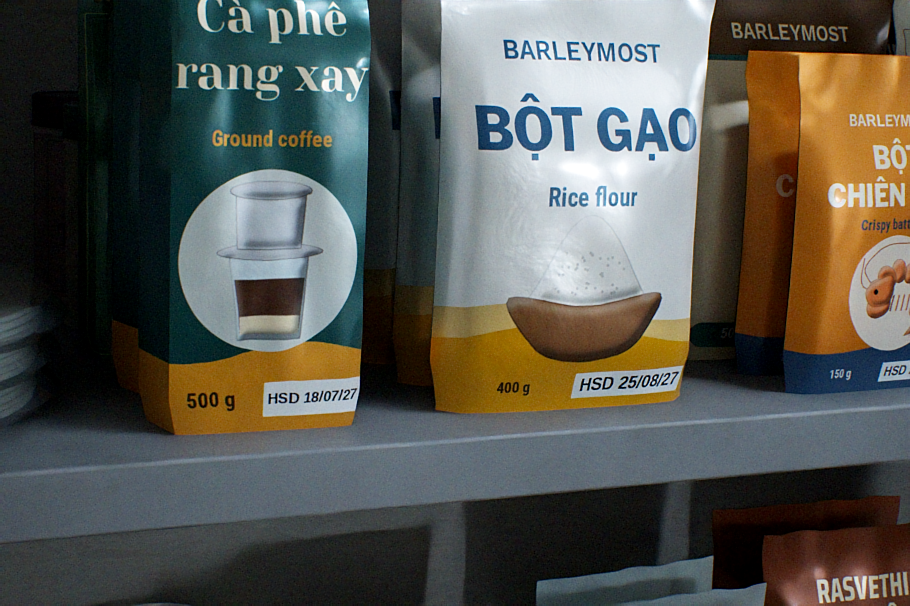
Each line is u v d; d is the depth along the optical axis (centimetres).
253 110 67.4
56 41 104.7
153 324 69.1
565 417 74.4
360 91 69.0
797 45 87.9
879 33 90.7
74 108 87.9
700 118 76.9
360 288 70.6
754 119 82.7
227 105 67.0
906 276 81.5
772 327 84.0
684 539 130.8
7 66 103.7
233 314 68.4
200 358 68.5
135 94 73.3
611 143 73.8
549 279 73.6
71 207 89.3
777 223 83.1
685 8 76.3
